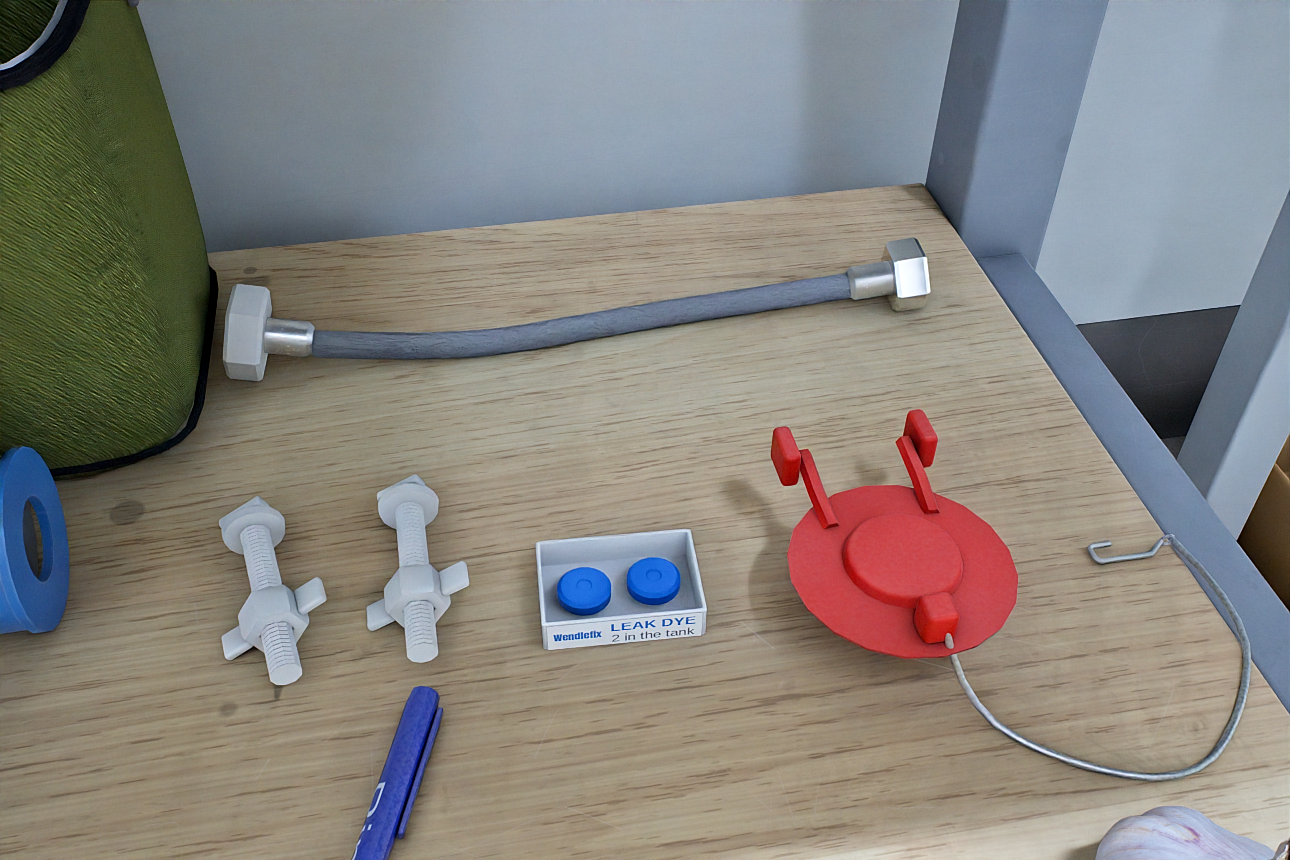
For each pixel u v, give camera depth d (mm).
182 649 376
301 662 373
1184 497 451
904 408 461
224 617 385
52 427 404
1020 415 459
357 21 533
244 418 453
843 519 386
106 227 370
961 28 524
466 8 539
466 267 525
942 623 344
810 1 568
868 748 352
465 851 328
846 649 378
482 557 404
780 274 524
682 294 513
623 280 519
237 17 522
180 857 326
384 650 376
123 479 429
